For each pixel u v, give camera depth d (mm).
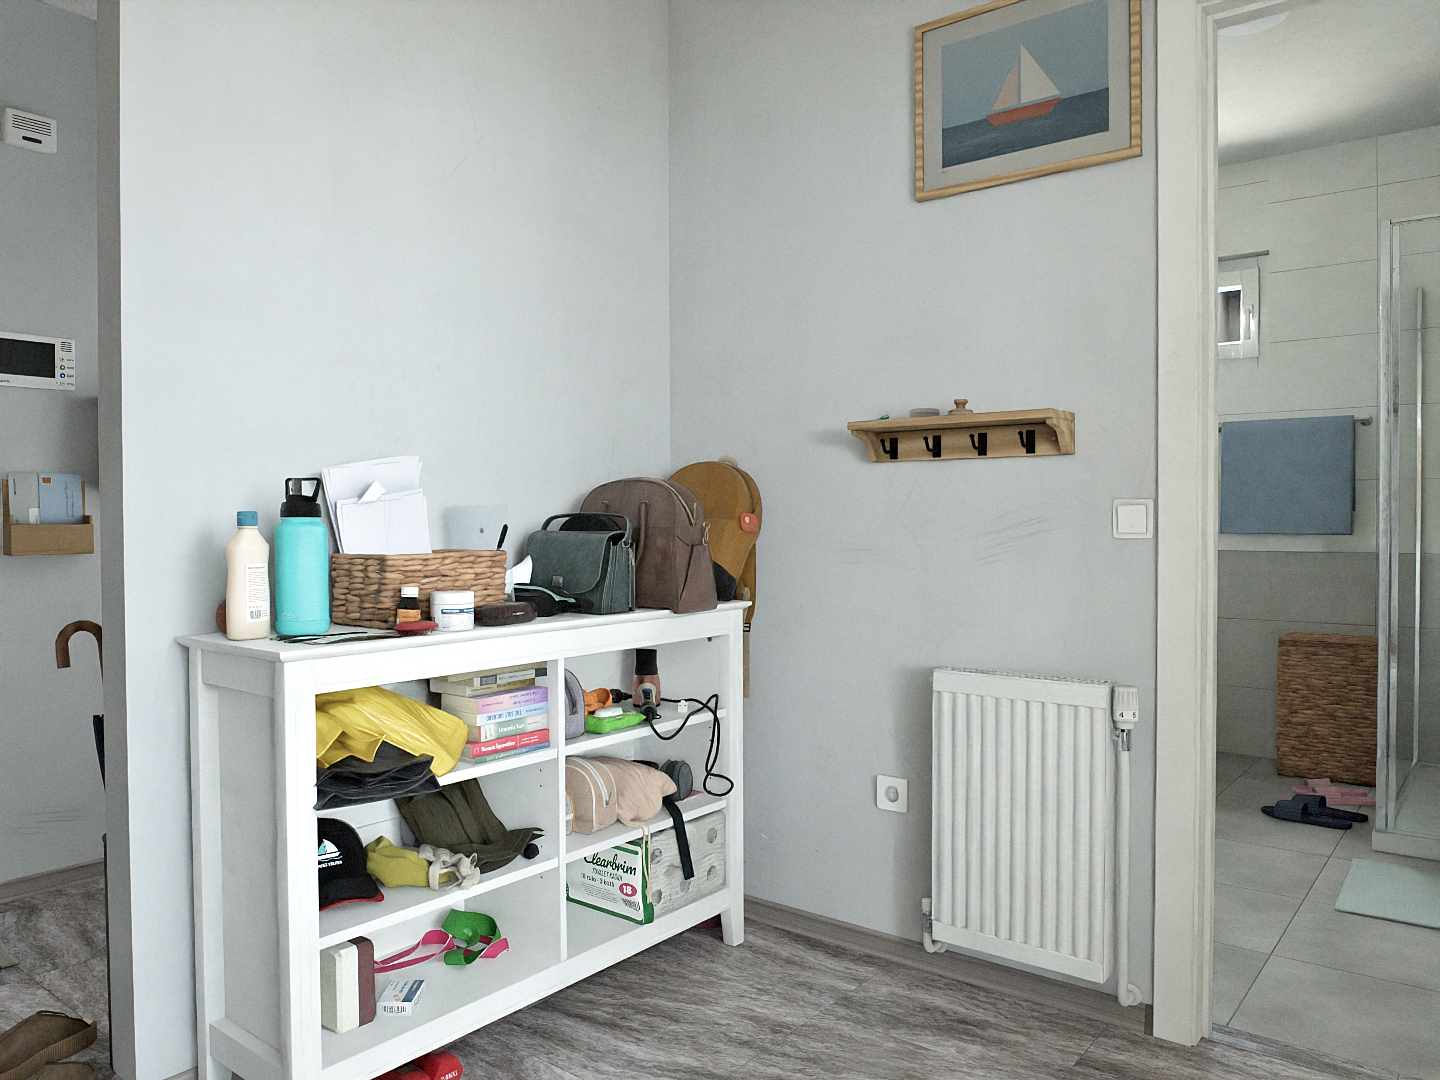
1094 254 2149
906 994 2288
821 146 2560
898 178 2430
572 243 2591
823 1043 2076
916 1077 1945
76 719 2983
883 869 2488
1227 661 4583
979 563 2321
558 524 2564
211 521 1894
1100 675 2157
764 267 2675
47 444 2918
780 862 2677
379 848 1925
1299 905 2785
